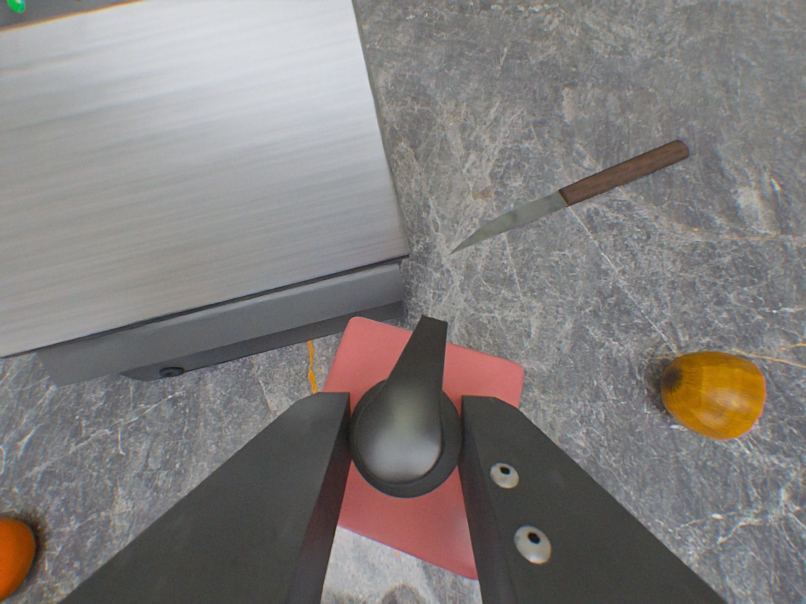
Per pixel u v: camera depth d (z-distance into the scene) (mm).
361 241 178
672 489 223
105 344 195
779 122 322
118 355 197
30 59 131
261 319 200
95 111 140
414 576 214
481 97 357
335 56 143
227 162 154
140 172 151
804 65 346
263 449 80
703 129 325
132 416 260
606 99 345
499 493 69
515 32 389
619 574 54
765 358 248
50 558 230
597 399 245
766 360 247
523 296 276
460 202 312
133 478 245
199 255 170
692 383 205
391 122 352
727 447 229
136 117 142
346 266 183
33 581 226
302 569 58
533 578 53
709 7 385
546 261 286
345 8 137
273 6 134
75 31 130
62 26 129
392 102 362
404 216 310
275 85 144
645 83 350
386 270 200
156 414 260
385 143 160
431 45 390
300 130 152
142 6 129
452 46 387
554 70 364
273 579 53
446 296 280
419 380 79
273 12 135
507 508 65
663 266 278
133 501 239
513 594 51
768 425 232
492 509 65
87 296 171
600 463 230
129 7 129
